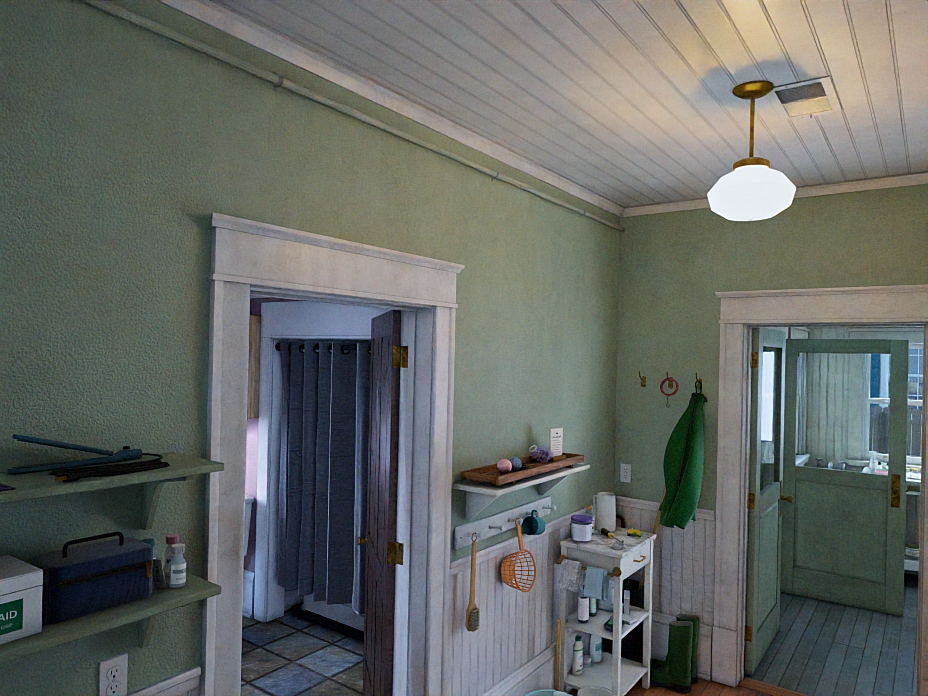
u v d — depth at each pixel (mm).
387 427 2775
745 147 2874
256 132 1922
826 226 3454
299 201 2056
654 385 3988
